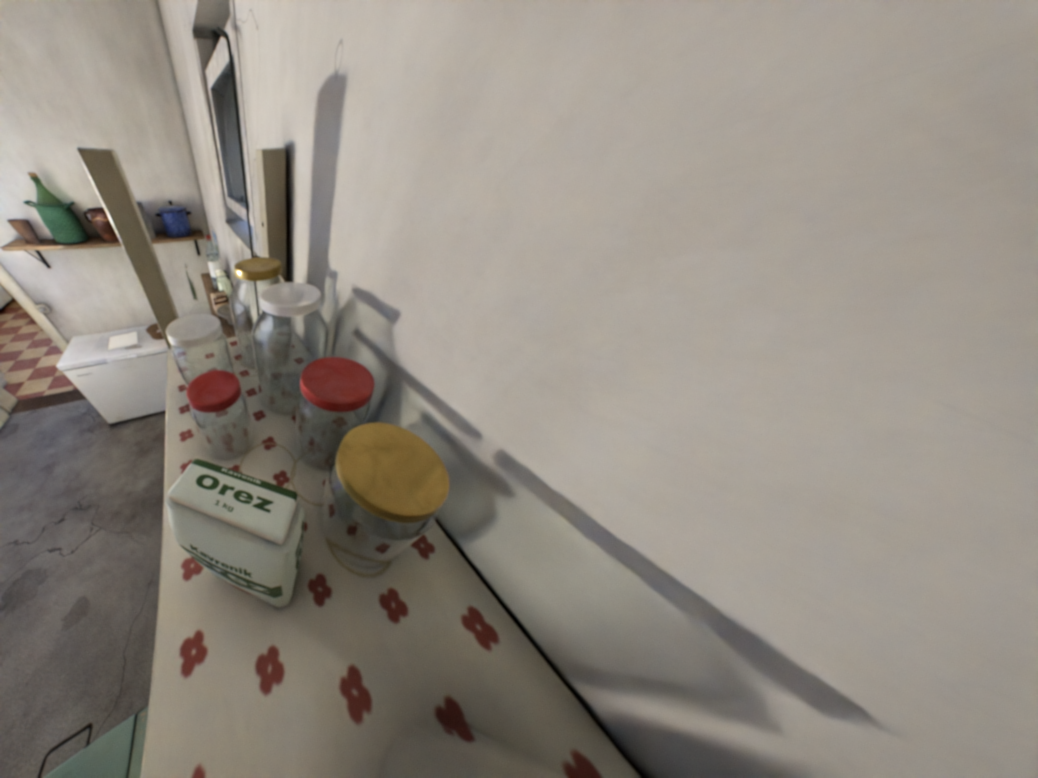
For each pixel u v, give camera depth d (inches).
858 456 4.35
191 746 7.79
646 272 5.10
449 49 7.37
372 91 9.82
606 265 5.44
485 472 8.77
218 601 9.77
